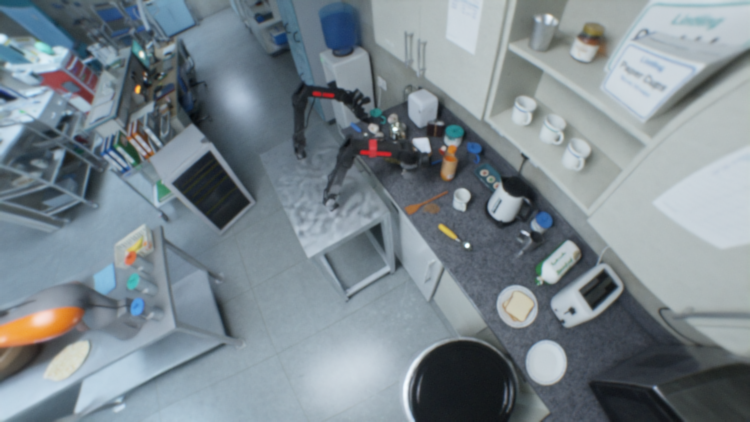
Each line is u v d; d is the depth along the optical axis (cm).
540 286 114.6
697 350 77.1
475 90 94.2
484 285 118.2
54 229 278.0
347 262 226.7
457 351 100.9
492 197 130.0
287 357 190.8
